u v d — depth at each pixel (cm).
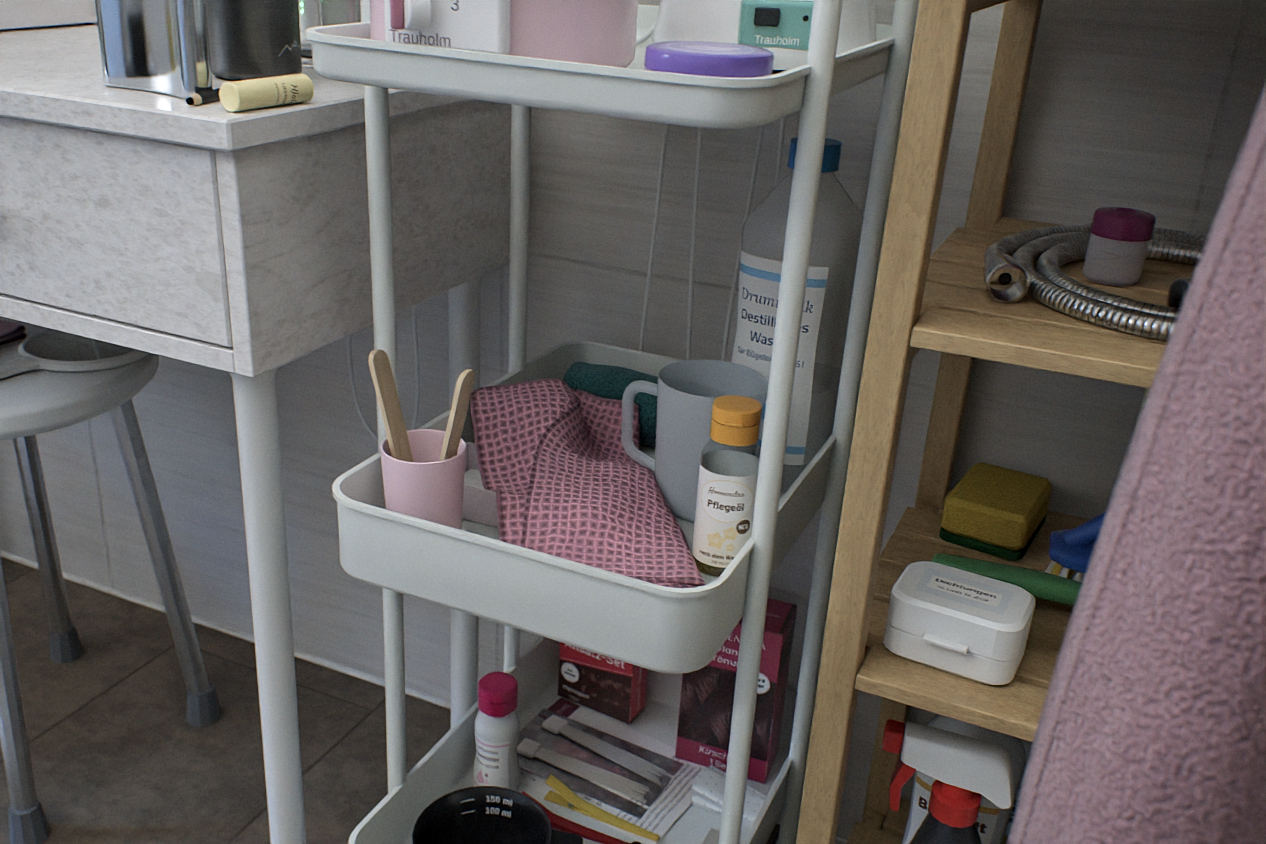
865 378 71.6
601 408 105.9
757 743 113.7
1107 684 40.2
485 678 108.6
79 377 114.6
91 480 159.2
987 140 93.0
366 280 92.4
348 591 146.3
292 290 84.7
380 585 84.0
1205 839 37.7
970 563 87.4
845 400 94.6
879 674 79.4
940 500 105.0
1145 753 38.3
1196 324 37.4
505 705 107.4
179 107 77.6
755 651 82.8
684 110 62.2
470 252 105.7
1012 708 76.7
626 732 121.3
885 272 68.8
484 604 80.4
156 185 80.4
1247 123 88.6
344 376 134.3
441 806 103.3
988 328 69.7
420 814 101.4
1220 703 36.4
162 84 81.3
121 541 161.1
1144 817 38.4
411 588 82.7
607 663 121.1
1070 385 100.7
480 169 104.2
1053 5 91.3
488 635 139.0
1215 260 36.9
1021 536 93.5
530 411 98.3
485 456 97.9
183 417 147.6
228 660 152.6
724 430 82.6
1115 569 40.6
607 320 117.3
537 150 114.0
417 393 127.0
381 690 148.0
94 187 82.9
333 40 69.4
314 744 138.3
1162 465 38.4
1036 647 83.3
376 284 85.3
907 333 69.6
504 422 98.5
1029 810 45.3
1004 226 92.9
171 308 83.8
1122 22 89.8
